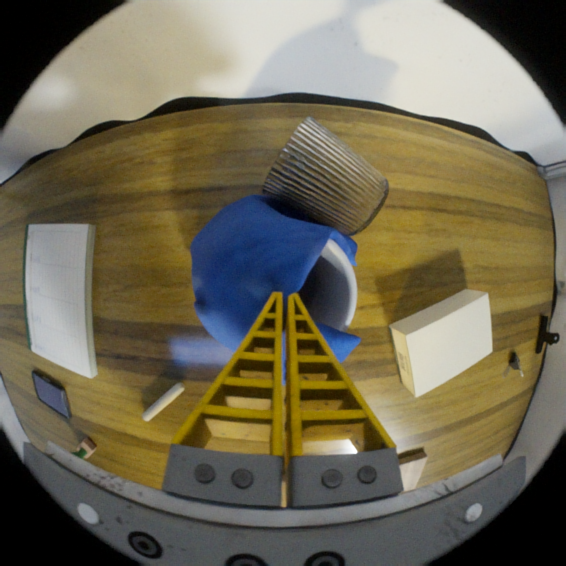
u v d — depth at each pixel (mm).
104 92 170
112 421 276
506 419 303
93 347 265
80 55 92
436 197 266
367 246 268
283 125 255
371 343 277
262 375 74
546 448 177
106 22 70
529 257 278
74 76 119
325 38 154
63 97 149
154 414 265
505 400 297
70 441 279
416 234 269
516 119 187
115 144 248
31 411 273
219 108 250
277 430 51
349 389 62
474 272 275
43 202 248
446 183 265
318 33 148
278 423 52
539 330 290
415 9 83
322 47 168
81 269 243
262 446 284
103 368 270
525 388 299
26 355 264
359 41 149
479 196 268
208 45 153
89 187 251
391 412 286
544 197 271
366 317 274
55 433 277
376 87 223
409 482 284
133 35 114
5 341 260
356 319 274
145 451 281
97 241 257
